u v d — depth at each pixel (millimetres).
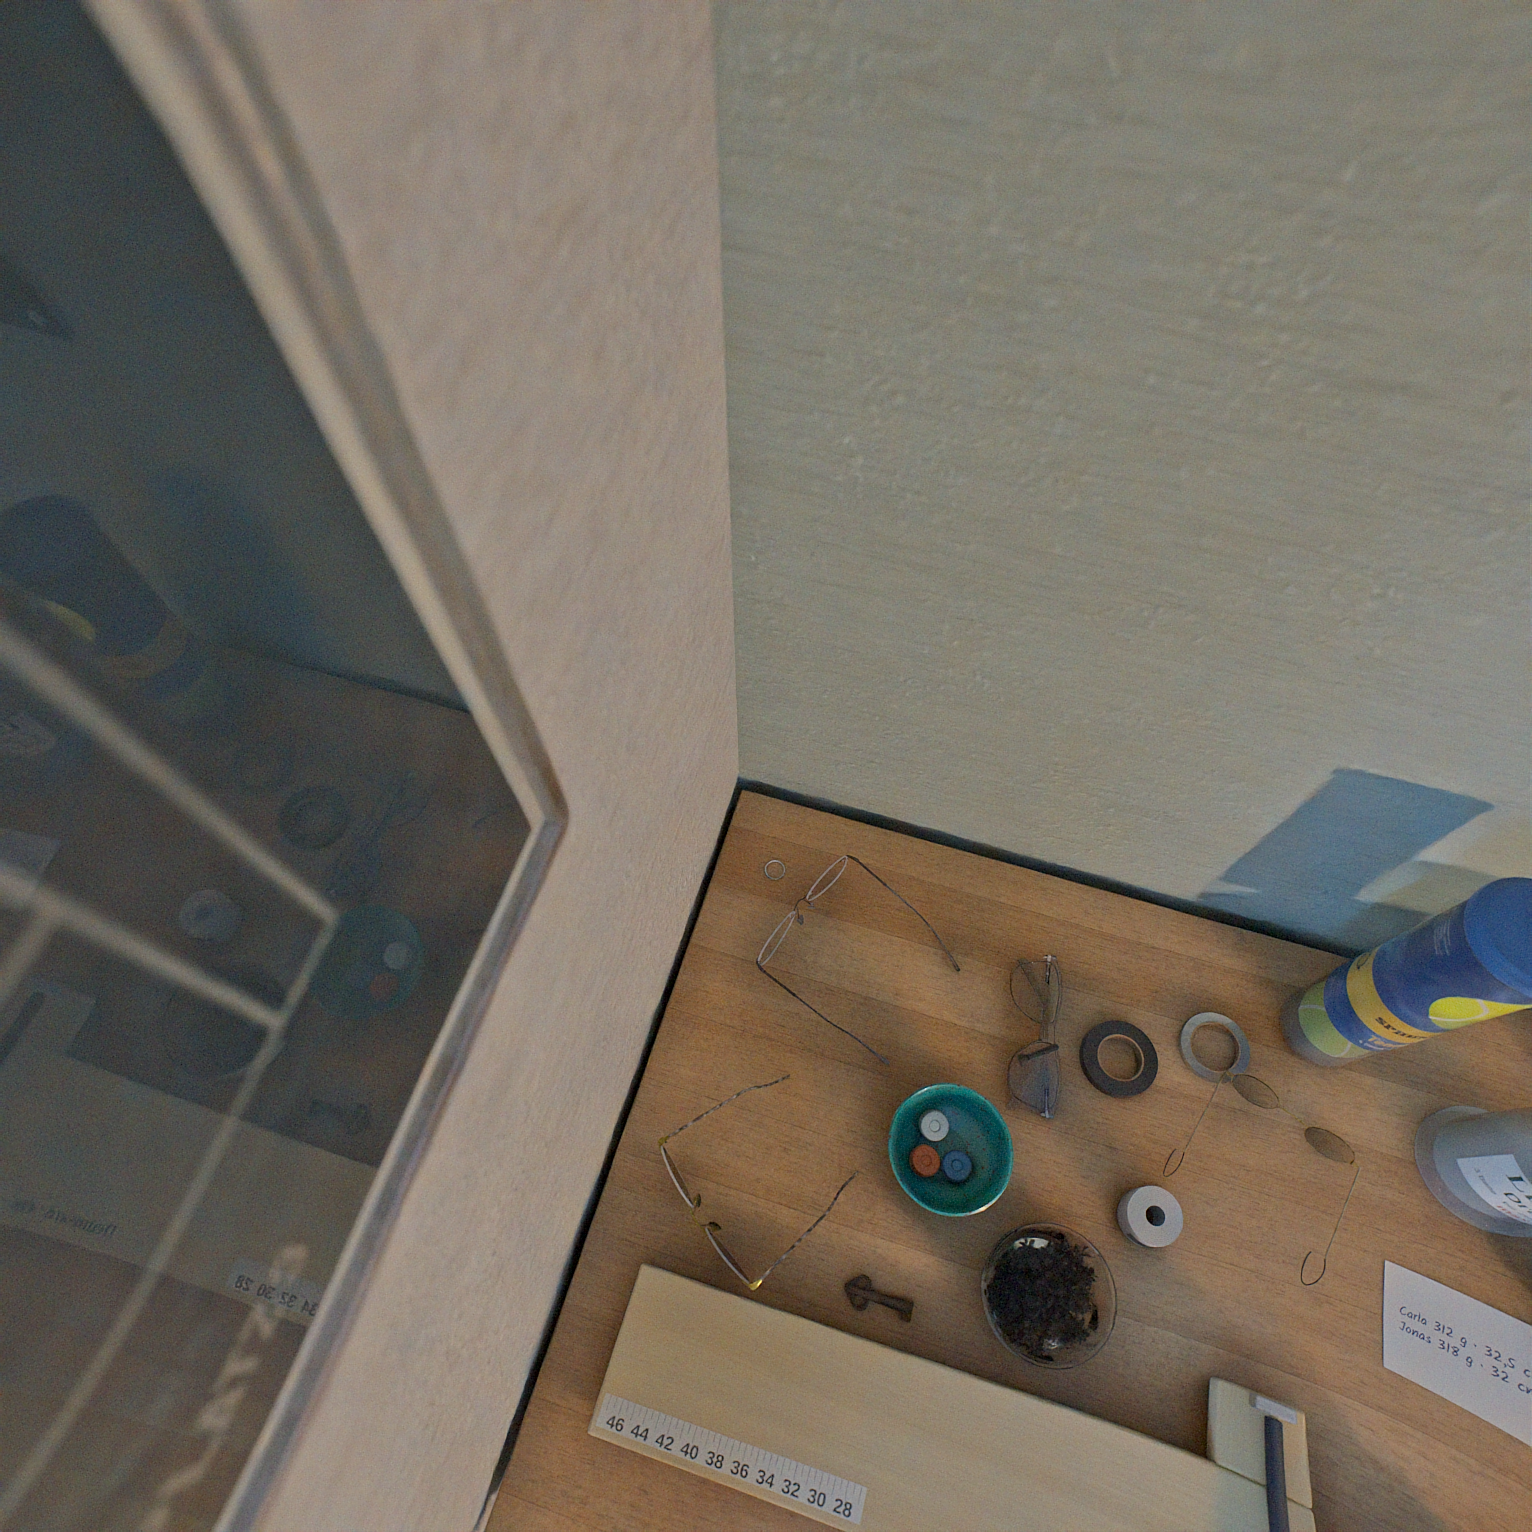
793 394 546
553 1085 600
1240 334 437
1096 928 920
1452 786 669
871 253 458
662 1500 724
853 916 925
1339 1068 862
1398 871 782
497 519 325
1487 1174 763
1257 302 422
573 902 534
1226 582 571
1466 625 542
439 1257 474
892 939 915
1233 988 894
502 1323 636
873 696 791
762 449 589
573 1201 757
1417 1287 786
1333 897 850
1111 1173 825
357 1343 399
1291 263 404
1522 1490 741
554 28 277
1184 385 468
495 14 249
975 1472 710
